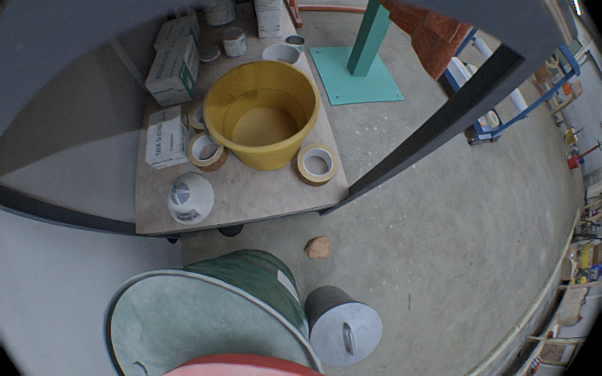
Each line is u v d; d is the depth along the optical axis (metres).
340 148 0.955
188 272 0.223
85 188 0.320
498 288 0.714
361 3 1.502
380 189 0.898
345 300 0.537
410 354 0.629
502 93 0.099
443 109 0.190
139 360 0.173
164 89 0.550
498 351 0.492
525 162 1.037
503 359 0.464
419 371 0.583
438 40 0.234
